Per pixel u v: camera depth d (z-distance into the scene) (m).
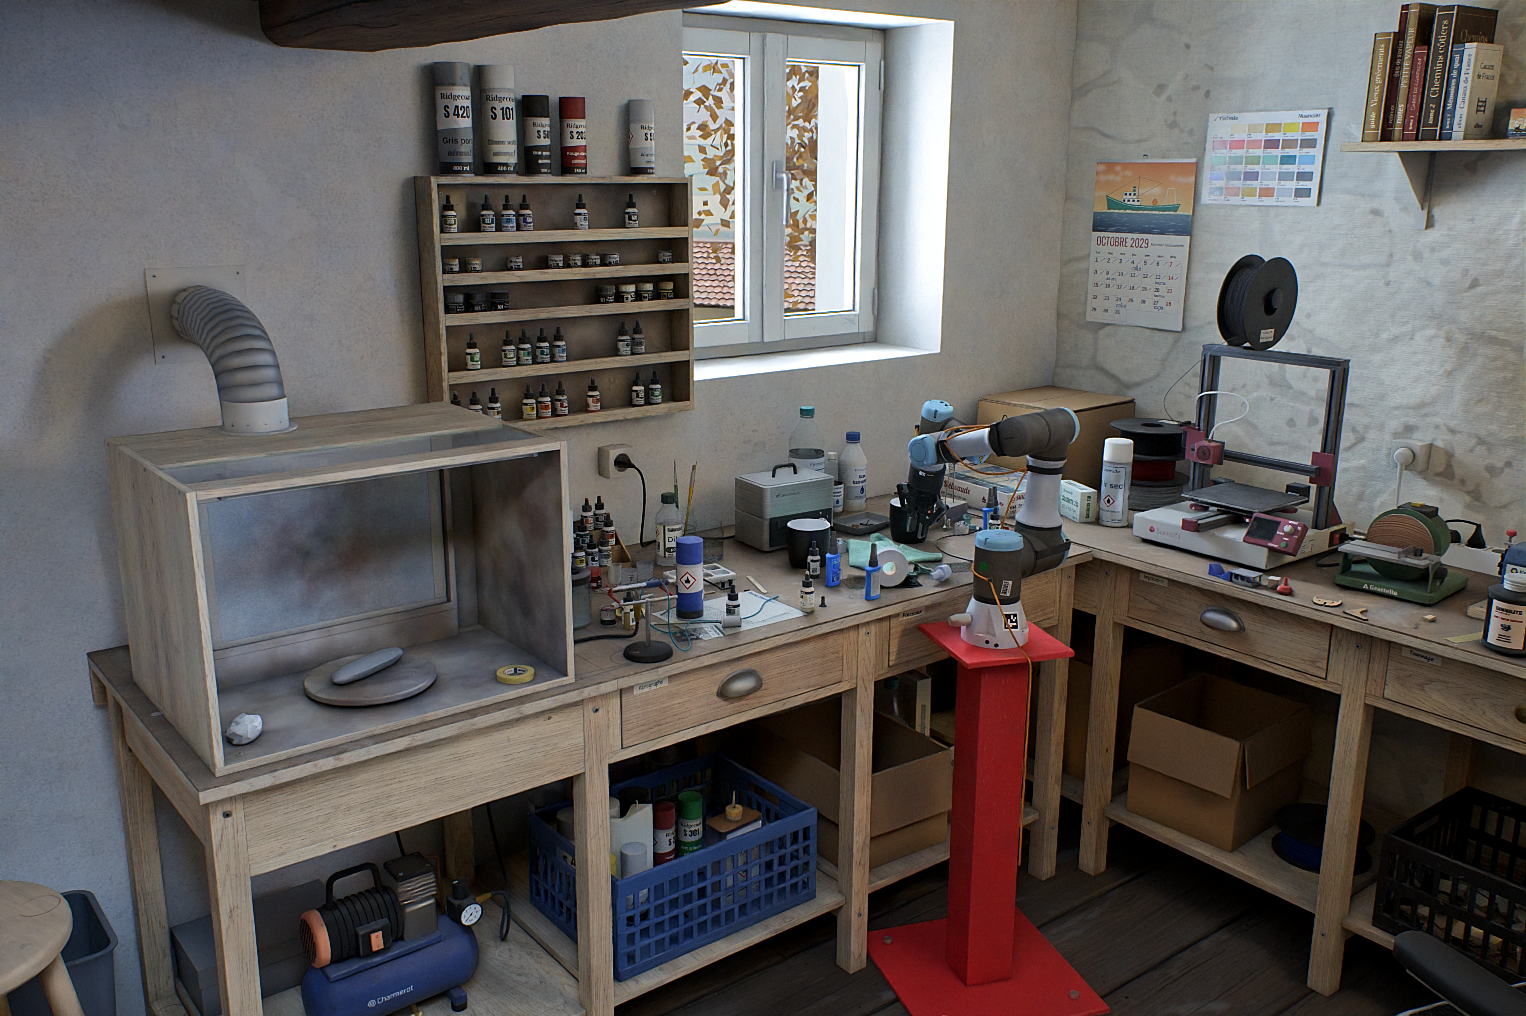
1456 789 2.897
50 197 2.097
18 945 1.742
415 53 2.404
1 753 2.218
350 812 1.950
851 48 3.293
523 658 2.208
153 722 1.984
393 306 2.474
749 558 2.818
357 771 1.943
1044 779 3.024
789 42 3.173
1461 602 2.559
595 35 2.617
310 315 2.383
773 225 3.240
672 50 2.732
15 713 2.218
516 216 2.585
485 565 2.314
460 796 2.060
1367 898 2.738
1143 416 3.477
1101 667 2.986
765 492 2.811
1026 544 2.500
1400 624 2.434
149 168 2.174
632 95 2.695
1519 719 2.255
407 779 1.997
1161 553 2.870
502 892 2.368
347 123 2.355
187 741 1.910
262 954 2.341
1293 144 3.039
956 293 3.391
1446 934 2.492
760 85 3.146
